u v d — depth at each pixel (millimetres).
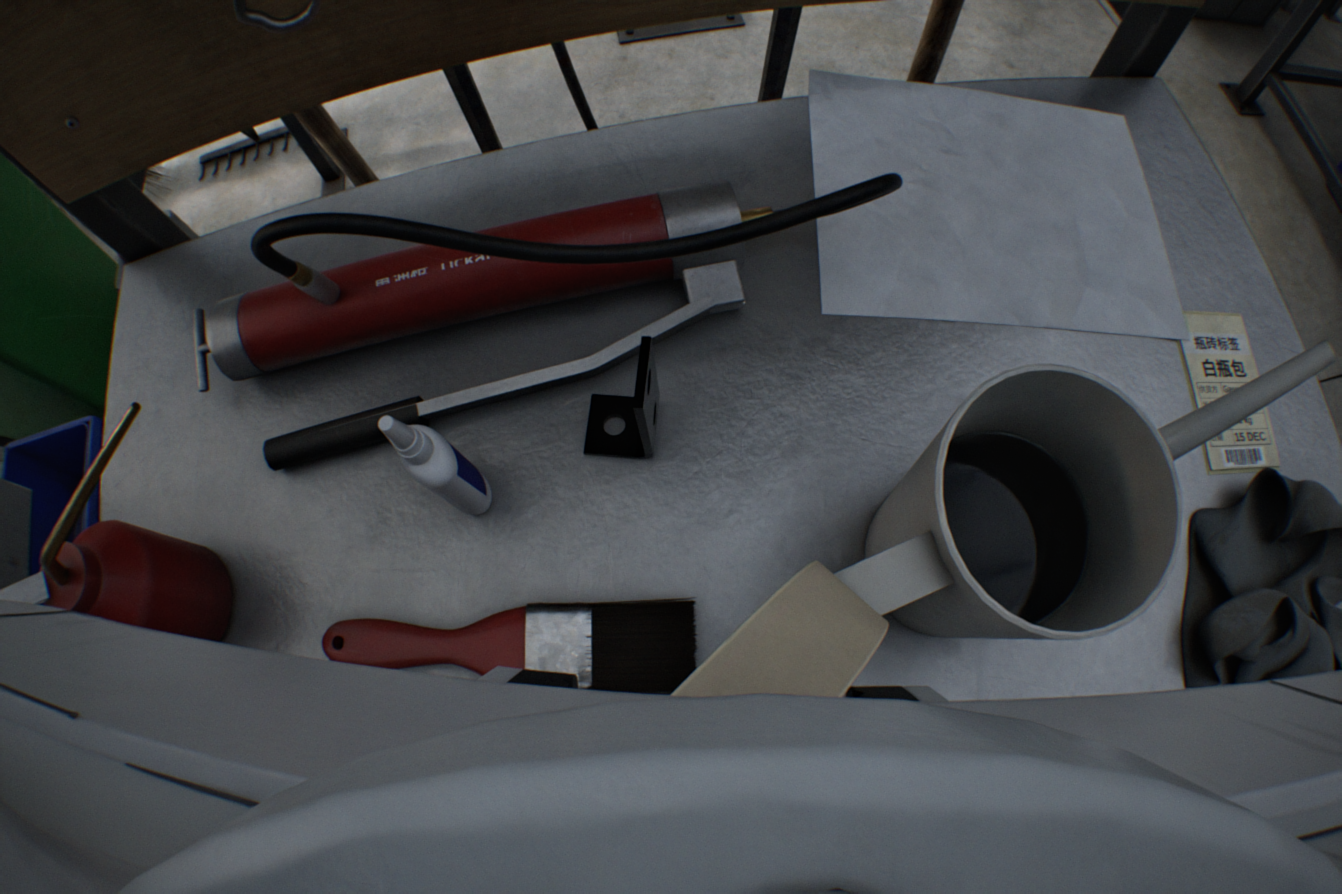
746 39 1609
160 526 428
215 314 410
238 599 412
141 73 316
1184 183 480
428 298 415
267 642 404
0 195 969
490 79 1602
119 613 316
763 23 1626
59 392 1168
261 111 377
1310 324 1339
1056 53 1588
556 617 388
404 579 413
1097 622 253
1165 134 495
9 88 278
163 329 474
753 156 492
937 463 259
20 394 1121
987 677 383
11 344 1008
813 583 119
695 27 1615
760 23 1626
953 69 1567
